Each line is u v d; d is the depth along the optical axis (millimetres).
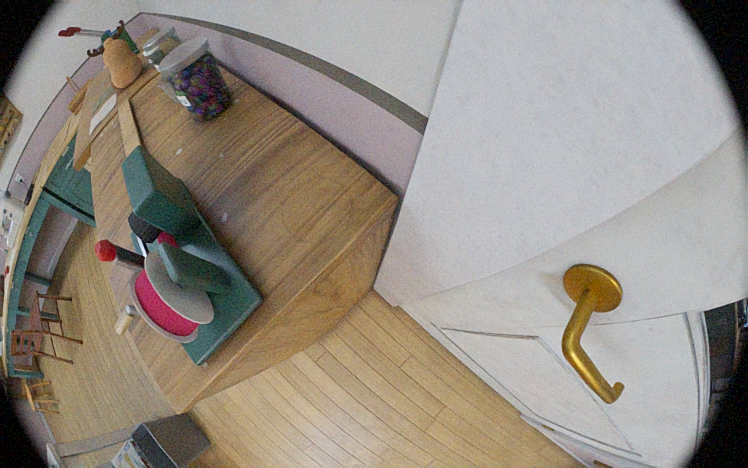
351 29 149
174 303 155
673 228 61
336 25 153
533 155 110
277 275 255
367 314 1105
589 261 141
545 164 107
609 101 54
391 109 201
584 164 86
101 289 1070
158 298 147
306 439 905
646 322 105
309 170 293
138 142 303
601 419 260
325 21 155
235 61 351
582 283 151
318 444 899
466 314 472
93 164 317
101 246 128
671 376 77
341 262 293
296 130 314
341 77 210
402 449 894
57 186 669
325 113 291
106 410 773
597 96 58
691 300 55
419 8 101
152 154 311
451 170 176
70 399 680
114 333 988
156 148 315
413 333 1078
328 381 1006
